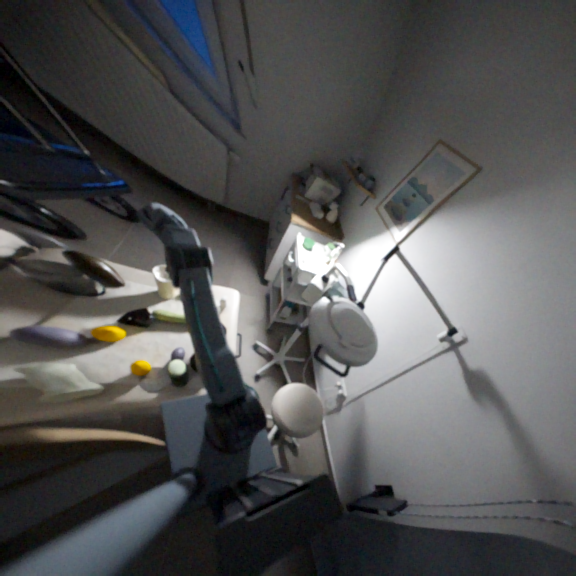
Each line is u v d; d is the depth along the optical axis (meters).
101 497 0.746
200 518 0.883
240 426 0.375
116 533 0.107
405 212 1.160
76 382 0.457
